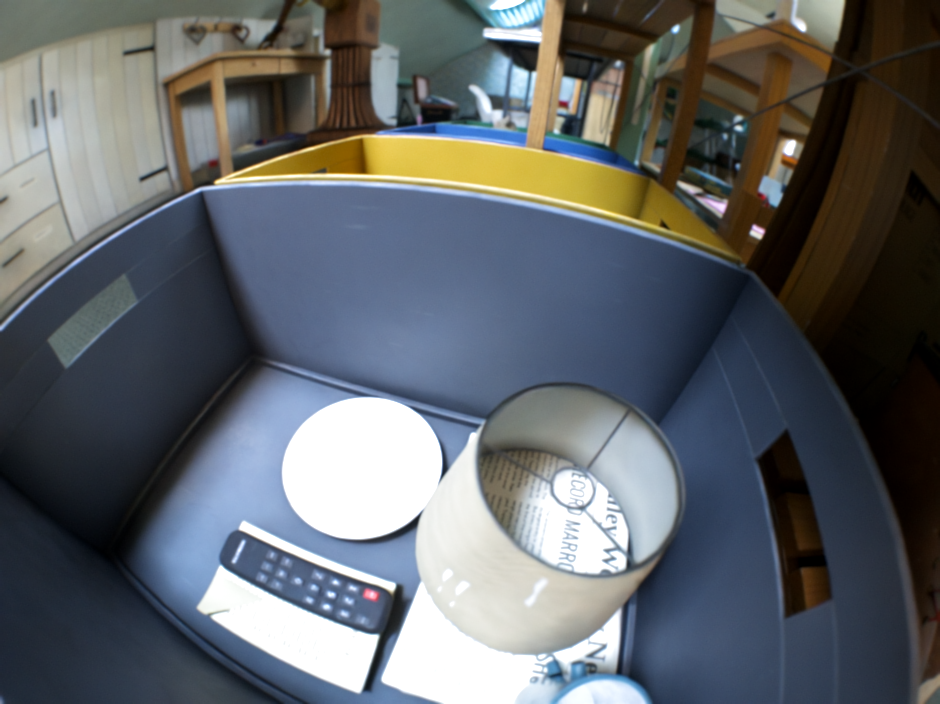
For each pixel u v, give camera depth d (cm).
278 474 34.1
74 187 70.6
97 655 5.4
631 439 25.6
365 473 35.3
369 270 31.3
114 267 20.5
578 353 31.5
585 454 33.4
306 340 40.6
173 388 31.9
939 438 7.5
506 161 56.0
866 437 16.4
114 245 19.7
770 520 14.0
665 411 33.3
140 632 11.7
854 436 9.2
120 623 10.4
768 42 26.9
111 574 16.6
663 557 24.7
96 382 20.6
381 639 23.3
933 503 6.6
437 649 21.7
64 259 79.3
